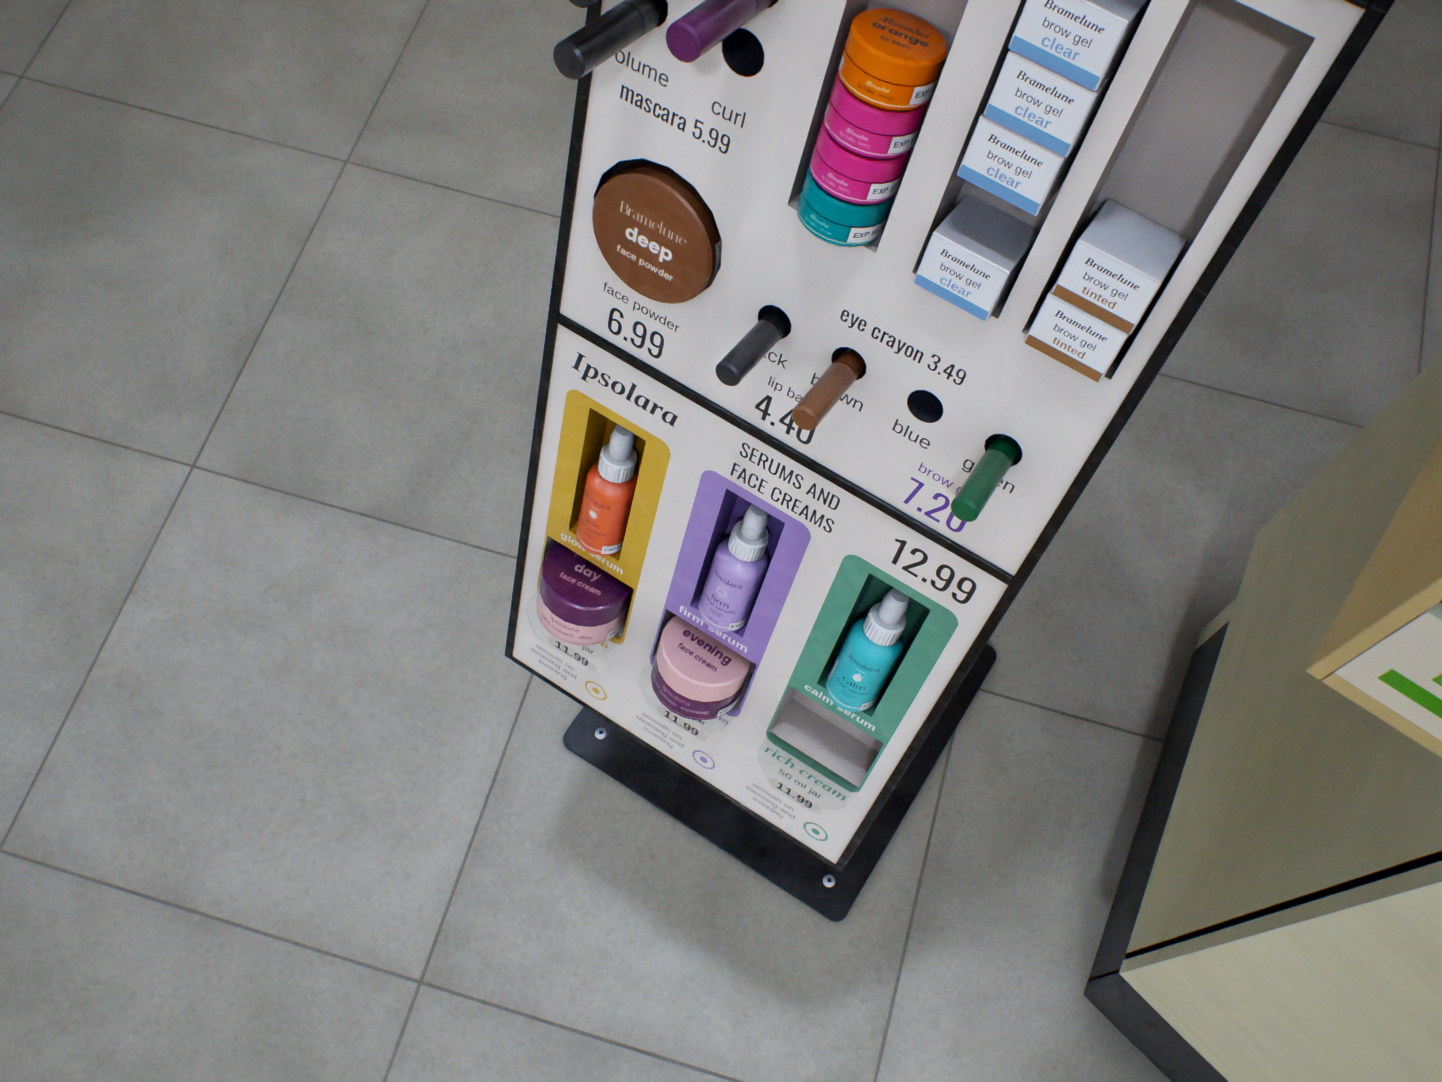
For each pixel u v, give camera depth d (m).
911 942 1.312
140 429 1.505
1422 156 1.722
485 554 1.459
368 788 1.354
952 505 0.560
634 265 0.621
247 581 1.438
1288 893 0.824
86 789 1.344
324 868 1.321
